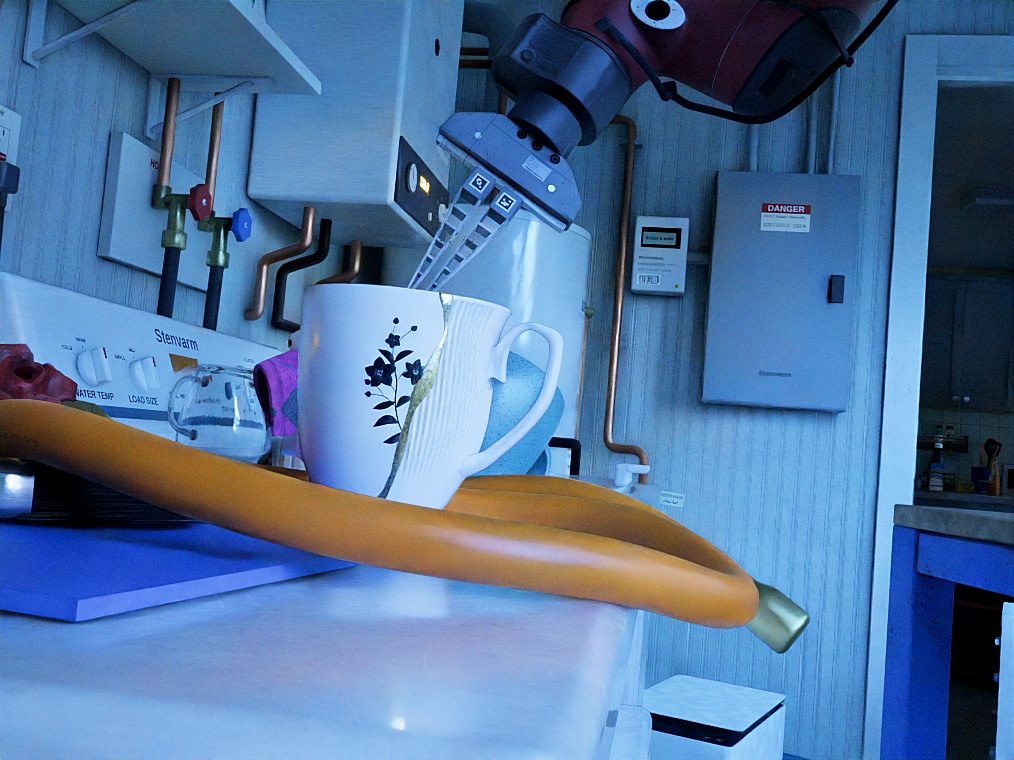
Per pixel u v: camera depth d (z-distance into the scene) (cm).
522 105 79.8
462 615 23.8
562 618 24.6
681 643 261.2
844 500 257.6
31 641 17.6
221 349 138.1
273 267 191.4
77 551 25.4
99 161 132.6
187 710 14.5
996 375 577.3
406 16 174.2
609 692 20.1
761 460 261.7
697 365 266.3
